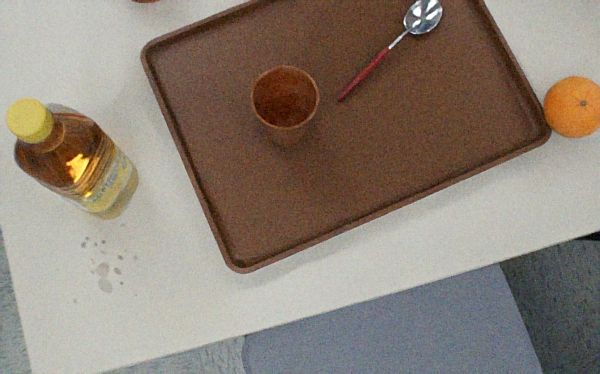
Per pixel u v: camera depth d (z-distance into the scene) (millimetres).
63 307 850
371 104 900
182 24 928
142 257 863
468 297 1140
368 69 894
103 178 747
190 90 904
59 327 845
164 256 864
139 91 909
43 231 870
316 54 914
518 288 1589
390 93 903
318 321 1133
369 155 886
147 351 839
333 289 855
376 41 918
